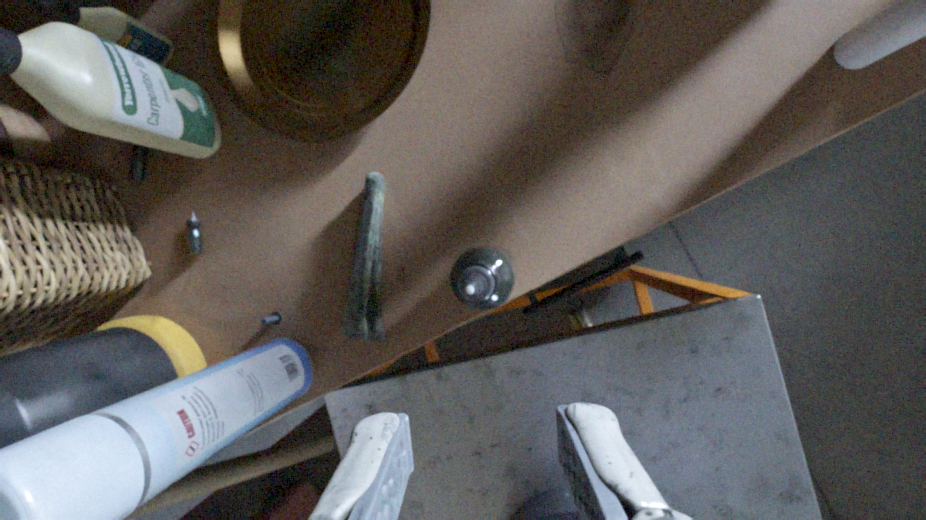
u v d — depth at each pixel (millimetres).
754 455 472
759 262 1087
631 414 494
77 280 353
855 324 1054
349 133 390
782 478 467
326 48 388
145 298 439
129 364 364
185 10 415
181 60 418
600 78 348
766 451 469
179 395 270
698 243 1111
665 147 341
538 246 363
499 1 360
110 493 208
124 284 413
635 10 341
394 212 385
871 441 1059
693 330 477
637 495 68
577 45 350
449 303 380
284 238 407
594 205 353
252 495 1392
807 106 322
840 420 1070
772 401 466
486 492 530
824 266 1061
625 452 80
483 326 1226
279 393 351
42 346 348
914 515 1050
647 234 1133
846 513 1077
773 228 1078
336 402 562
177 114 358
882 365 1048
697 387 479
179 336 418
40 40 272
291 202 404
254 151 408
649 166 344
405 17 374
